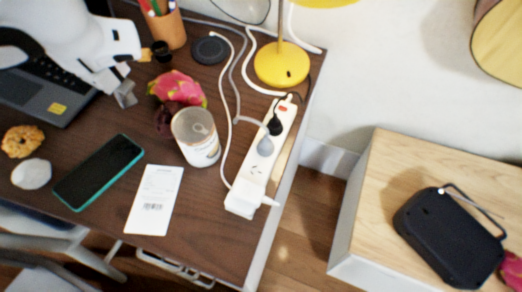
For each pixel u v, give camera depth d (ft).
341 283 3.979
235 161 2.096
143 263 4.068
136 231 1.869
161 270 4.028
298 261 4.089
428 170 2.944
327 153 4.152
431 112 2.916
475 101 2.653
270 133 2.050
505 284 2.450
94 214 1.921
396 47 2.463
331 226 4.307
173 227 1.883
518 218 2.749
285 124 2.120
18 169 1.919
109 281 3.975
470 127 2.915
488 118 2.760
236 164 2.085
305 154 4.398
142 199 1.961
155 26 2.365
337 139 3.832
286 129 2.101
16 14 1.285
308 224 4.314
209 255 1.809
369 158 2.995
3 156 2.101
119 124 2.226
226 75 2.458
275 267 4.052
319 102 3.347
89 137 2.173
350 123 3.468
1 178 2.030
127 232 1.868
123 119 2.247
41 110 2.224
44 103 2.252
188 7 2.888
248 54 2.568
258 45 2.618
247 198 1.762
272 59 2.434
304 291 3.927
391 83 2.781
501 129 2.817
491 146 3.033
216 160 2.087
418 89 2.738
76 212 1.927
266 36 2.669
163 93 2.115
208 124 1.826
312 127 3.804
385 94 2.916
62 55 1.567
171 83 2.094
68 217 1.913
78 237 2.788
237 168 2.071
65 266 4.032
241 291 3.715
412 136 3.292
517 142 2.885
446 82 2.585
